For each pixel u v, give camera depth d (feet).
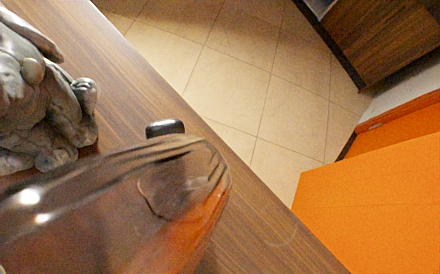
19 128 0.695
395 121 4.778
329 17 6.239
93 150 1.012
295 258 1.099
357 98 6.519
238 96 5.359
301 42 6.605
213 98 5.167
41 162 0.837
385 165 2.849
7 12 0.546
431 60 5.423
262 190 1.171
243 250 1.048
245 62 5.755
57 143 0.867
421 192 2.224
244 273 1.014
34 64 0.467
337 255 2.908
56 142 0.865
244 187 1.151
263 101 5.504
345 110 6.201
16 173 0.889
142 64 1.217
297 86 5.963
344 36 6.129
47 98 0.727
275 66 5.979
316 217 3.788
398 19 4.814
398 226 2.291
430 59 5.519
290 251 1.104
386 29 5.107
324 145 5.594
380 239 2.419
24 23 0.568
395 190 2.531
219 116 5.064
